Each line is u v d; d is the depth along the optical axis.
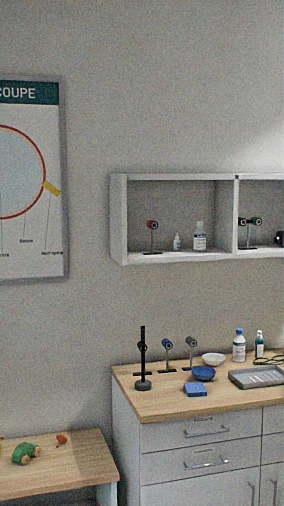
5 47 1.769
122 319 2.046
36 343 1.964
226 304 2.165
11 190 1.839
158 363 2.076
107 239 1.977
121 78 1.895
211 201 2.060
